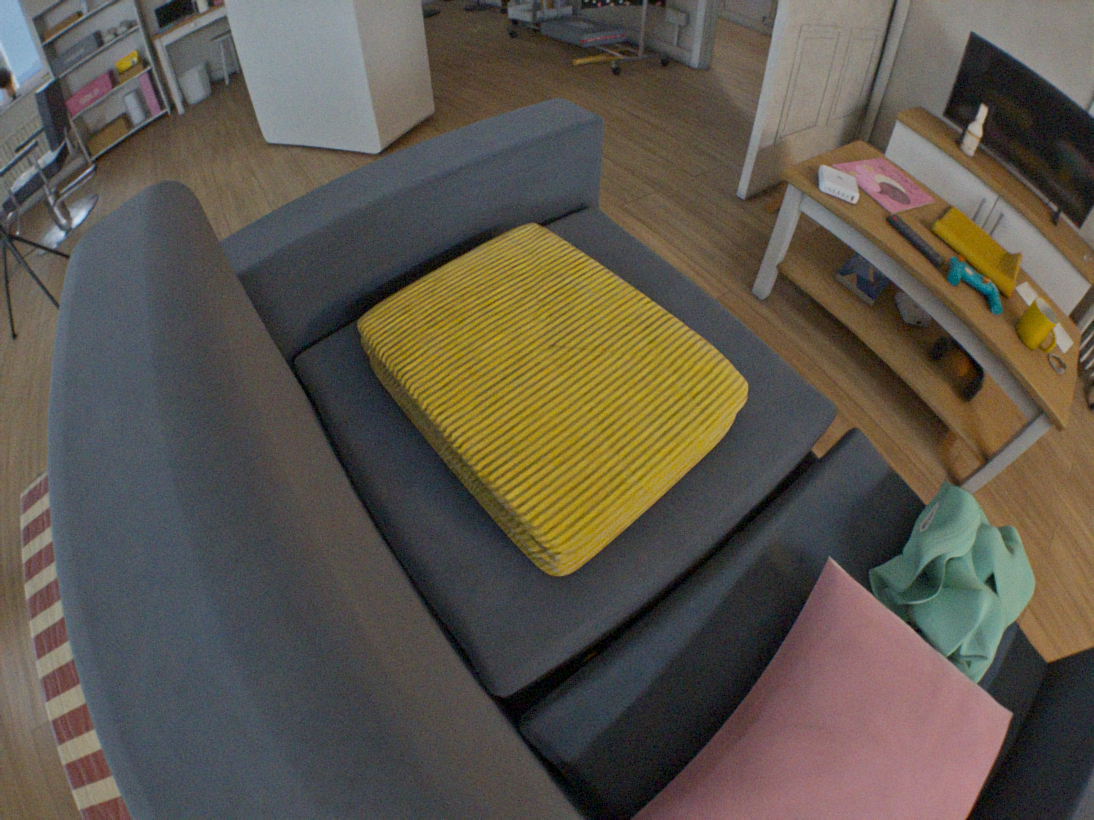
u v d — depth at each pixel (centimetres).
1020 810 25.0
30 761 54.3
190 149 216.8
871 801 28.9
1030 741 33.8
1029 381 70.7
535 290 65.9
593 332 61.4
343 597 22.4
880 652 39.1
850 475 60.6
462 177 72.7
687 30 230.4
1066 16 62.4
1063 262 104.6
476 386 57.7
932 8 113.0
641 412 55.9
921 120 134.7
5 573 84.2
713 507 59.0
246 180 184.0
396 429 65.1
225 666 16.0
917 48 133.3
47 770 55.0
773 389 68.1
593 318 62.6
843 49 131.9
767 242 151.8
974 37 96.0
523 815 20.6
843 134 181.4
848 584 46.0
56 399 23.6
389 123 175.9
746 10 313.3
